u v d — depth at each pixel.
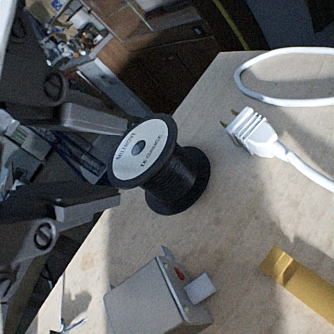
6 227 0.055
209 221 0.158
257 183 0.150
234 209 0.151
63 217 0.074
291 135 0.150
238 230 0.141
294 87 0.168
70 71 2.578
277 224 0.127
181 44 1.284
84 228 0.496
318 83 0.155
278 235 0.124
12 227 0.057
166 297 0.113
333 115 0.135
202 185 0.174
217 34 1.077
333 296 0.085
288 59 0.187
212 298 0.127
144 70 1.892
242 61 0.227
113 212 0.226
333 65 0.152
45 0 2.265
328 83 0.149
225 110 0.205
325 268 0.097
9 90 0.051
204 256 0.146
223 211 0.155
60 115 0.073
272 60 0.200
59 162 3.446
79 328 0.172
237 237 0.139
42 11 2.300
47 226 0.073
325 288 0.089
